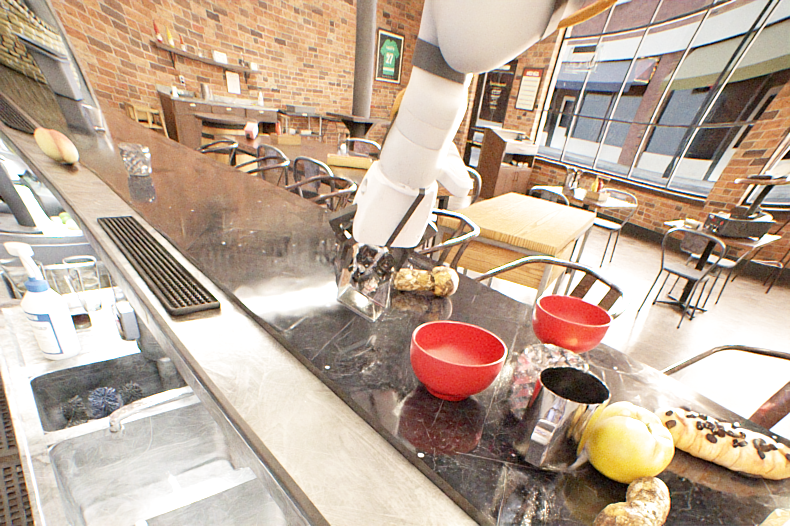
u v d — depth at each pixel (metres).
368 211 0.575
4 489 1.651
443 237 1.882
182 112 6.877
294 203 1.322
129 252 0.885
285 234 1.062
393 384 0.594
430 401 0.573
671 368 1.043
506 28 0.388
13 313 1.252
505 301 0.889
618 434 0.454
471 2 0.371
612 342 3.485
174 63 6.961
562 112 7.565
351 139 4.133
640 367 0.731
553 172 7.933
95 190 1.264
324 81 8.406
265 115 7.573
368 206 0.568
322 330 0.692
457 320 0.787
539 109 7.771
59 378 1.055
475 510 0.436
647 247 6.562
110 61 6.671
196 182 1.427
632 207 4.554
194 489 0.810
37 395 1.026
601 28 6.791
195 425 1.041
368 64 5.296
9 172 2.360
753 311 4.739
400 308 0.797
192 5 6.901
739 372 3.389
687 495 0.488
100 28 6.543
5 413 1.987
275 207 1.259
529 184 8.384
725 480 0.519
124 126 2.269
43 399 1.048
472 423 0.546
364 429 0.533
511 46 0.402
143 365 1.174
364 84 5.410
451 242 1.445
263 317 0.701
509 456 0.504
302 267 0.898
